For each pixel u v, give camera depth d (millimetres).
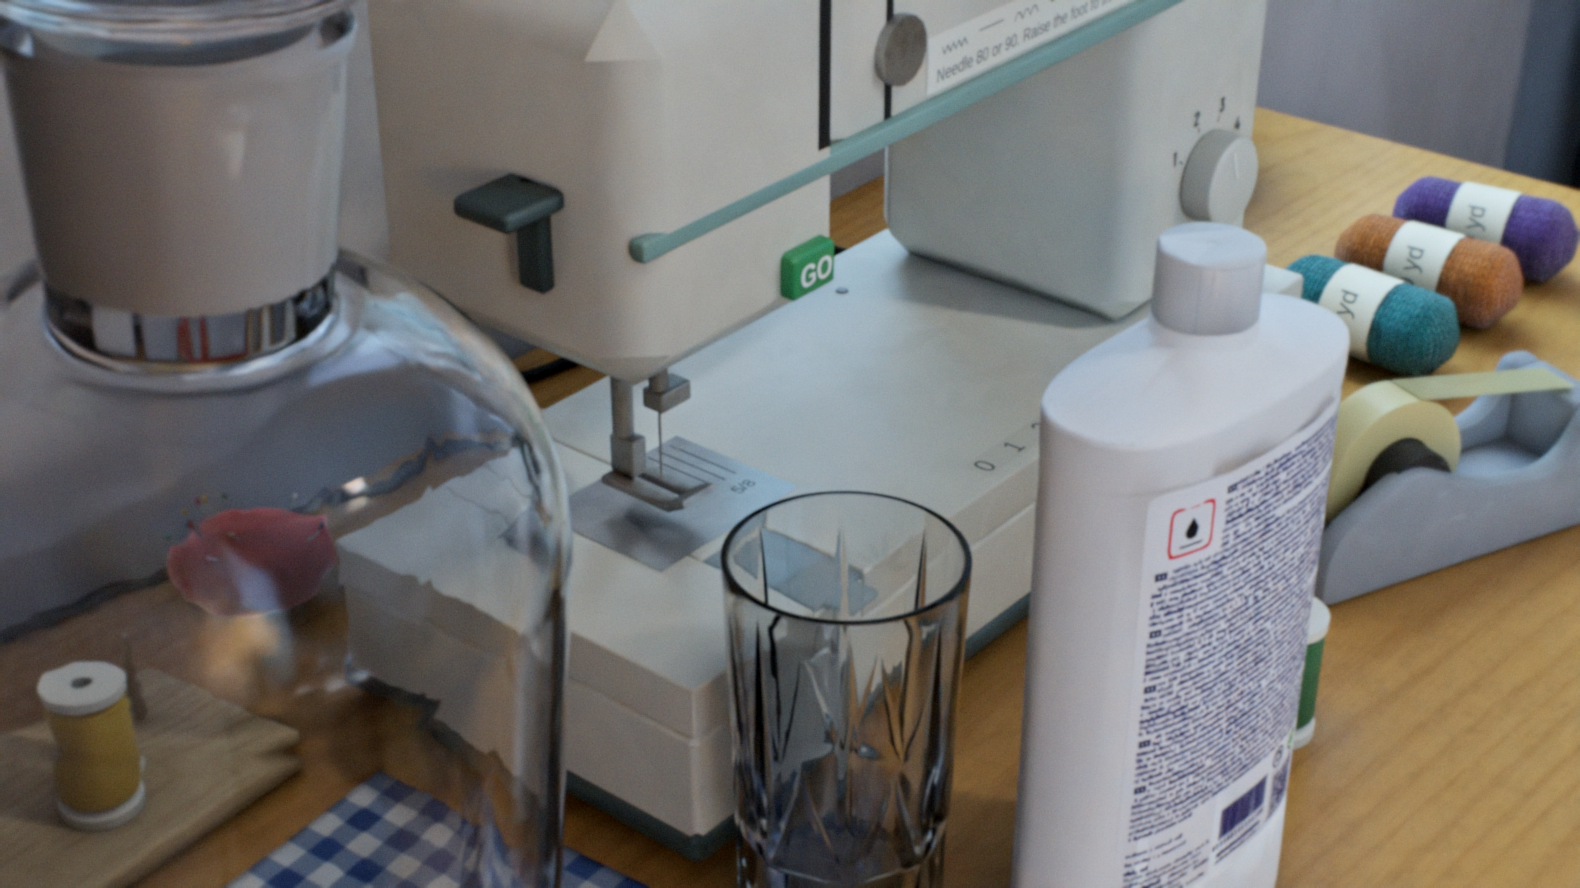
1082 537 638
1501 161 2140
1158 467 624
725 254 720
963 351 942
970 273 1005
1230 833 723
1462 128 2040
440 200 732
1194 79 921
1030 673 676
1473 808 812
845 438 881
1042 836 696
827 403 905
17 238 909
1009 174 952
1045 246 955
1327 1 1748
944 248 991
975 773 830
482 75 695
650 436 882
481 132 706
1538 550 958
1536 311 1149
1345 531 907
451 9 696
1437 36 1931
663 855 791
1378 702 866
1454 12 1942
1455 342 1072
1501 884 777
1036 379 921
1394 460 916
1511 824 804
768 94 710
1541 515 957
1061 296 968
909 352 942
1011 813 810
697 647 761
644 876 782
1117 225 932
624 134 677
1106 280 944
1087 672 658
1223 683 682
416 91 718
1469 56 1999
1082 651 655
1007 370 928
